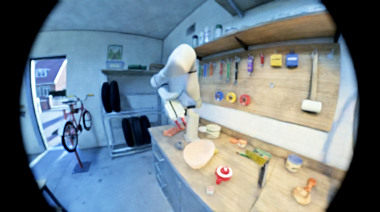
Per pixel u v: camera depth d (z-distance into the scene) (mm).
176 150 643
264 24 359
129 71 1516
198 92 576
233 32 521
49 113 3112
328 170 244
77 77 1276
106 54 1520
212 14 886
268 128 606
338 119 238
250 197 289
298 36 336
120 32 1553
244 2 499
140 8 1007
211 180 402
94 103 1573
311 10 183
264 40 509
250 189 327
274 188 302
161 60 2242
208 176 427
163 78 492
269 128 600
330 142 268
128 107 2024
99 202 687
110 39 1481
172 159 547
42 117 2419
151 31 1708
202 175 435
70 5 517
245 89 725
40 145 889
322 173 269
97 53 1409
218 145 722
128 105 2016
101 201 709
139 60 1952
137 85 2052
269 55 529
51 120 2378
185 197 466
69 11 592
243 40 583
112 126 1868
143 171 1369
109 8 852
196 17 1111
